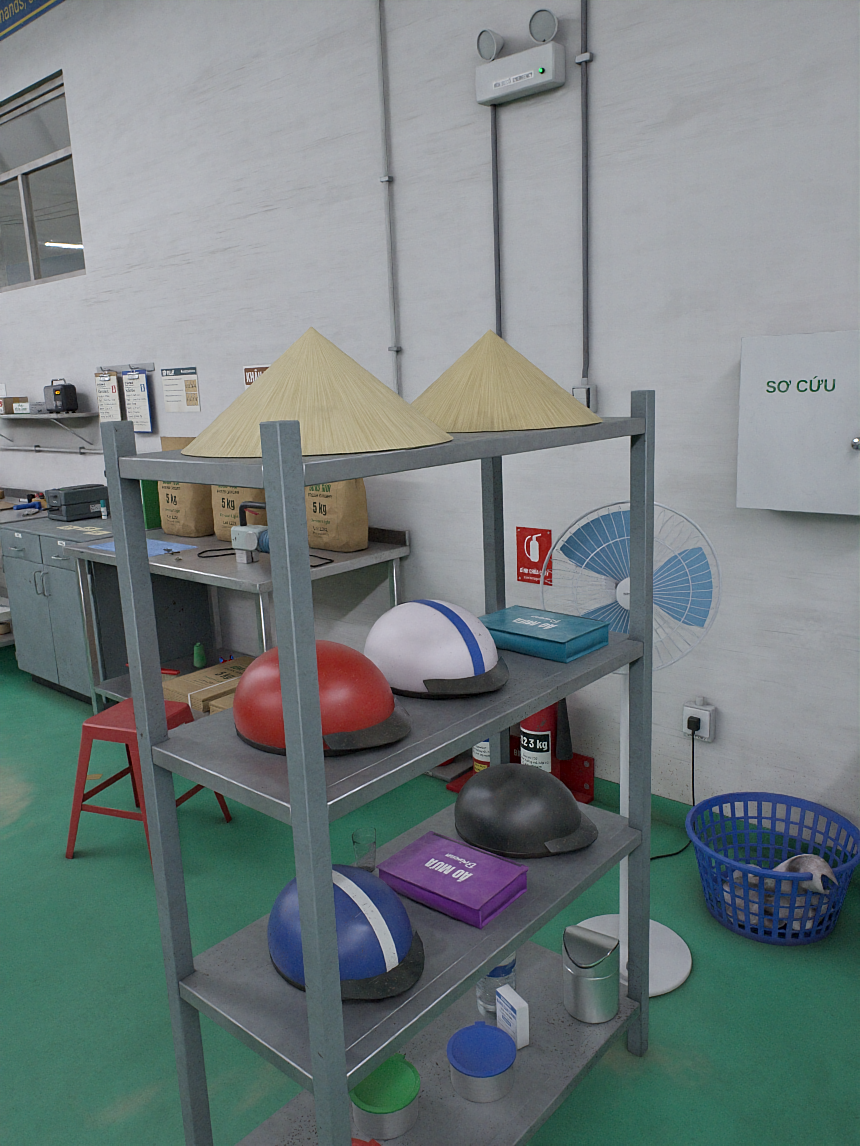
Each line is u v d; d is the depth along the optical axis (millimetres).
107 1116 1874
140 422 4575
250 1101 1897
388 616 1590
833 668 2517
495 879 1617
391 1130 1615
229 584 3049
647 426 1680
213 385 4173
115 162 4361
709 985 2189
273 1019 1351
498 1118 1655
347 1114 1242
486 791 1811
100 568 4006
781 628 2594
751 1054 1965
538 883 1679
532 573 3149
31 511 4856
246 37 3599
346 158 3366
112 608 4072
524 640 1702
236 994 1410
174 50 3910
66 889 2737
